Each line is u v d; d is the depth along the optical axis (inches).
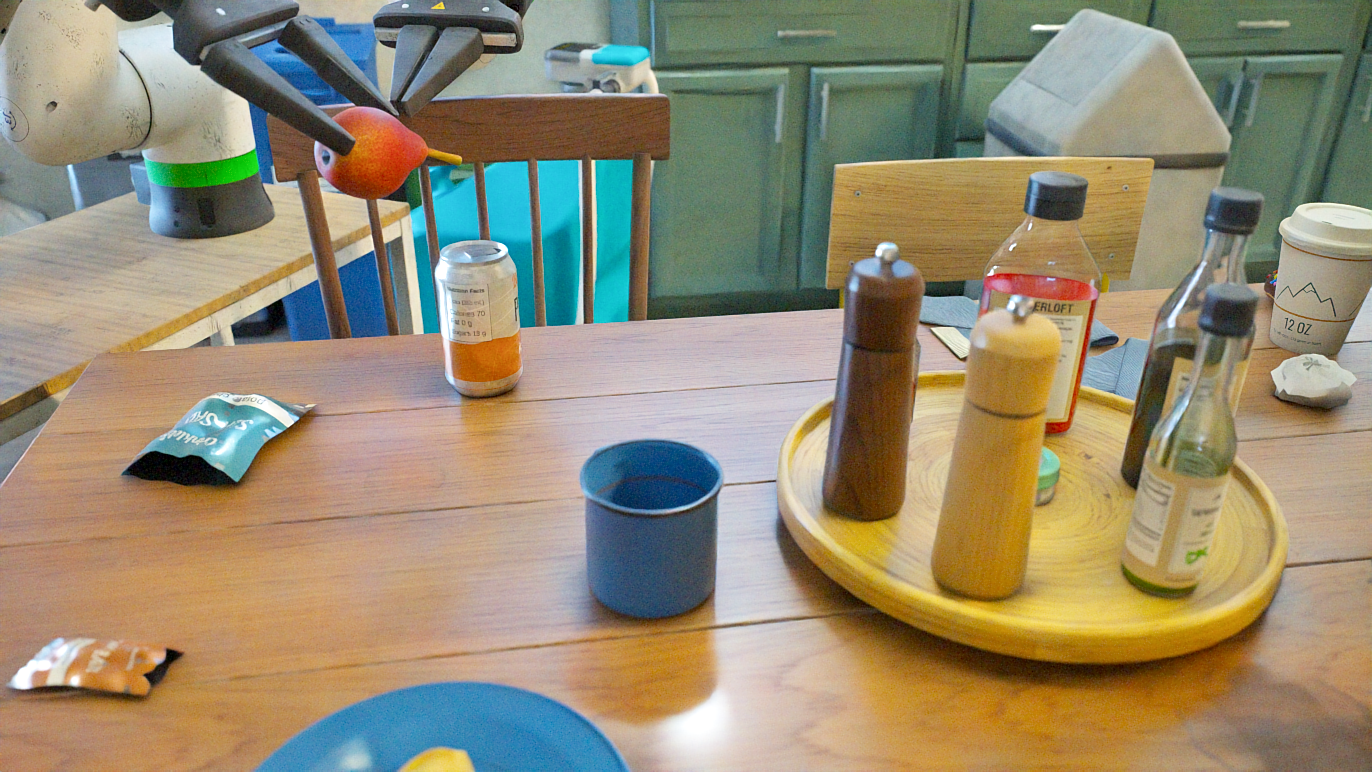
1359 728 22.74
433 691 22.42
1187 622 23.47
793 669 24.22
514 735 21.65
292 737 21.16
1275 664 24.50
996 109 90.81
